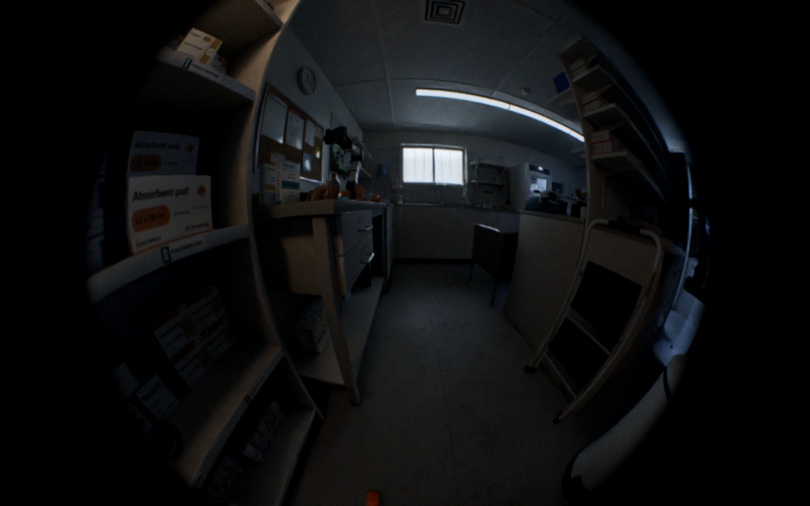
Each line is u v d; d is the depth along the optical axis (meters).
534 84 0.864
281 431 0.364
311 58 0.777
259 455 0.210
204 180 0.202
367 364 0.950
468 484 0.237
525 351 0.912
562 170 2.603
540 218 0.936
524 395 0.598
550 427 0.350
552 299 0.801
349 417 0.594
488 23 0.367
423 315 1.469
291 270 0.532
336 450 0.414
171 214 0.136
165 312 0.156
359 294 1.428
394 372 0.894
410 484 0.277
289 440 0.338
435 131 2.691
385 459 0.396
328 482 0.253
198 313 0.263
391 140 2.786
